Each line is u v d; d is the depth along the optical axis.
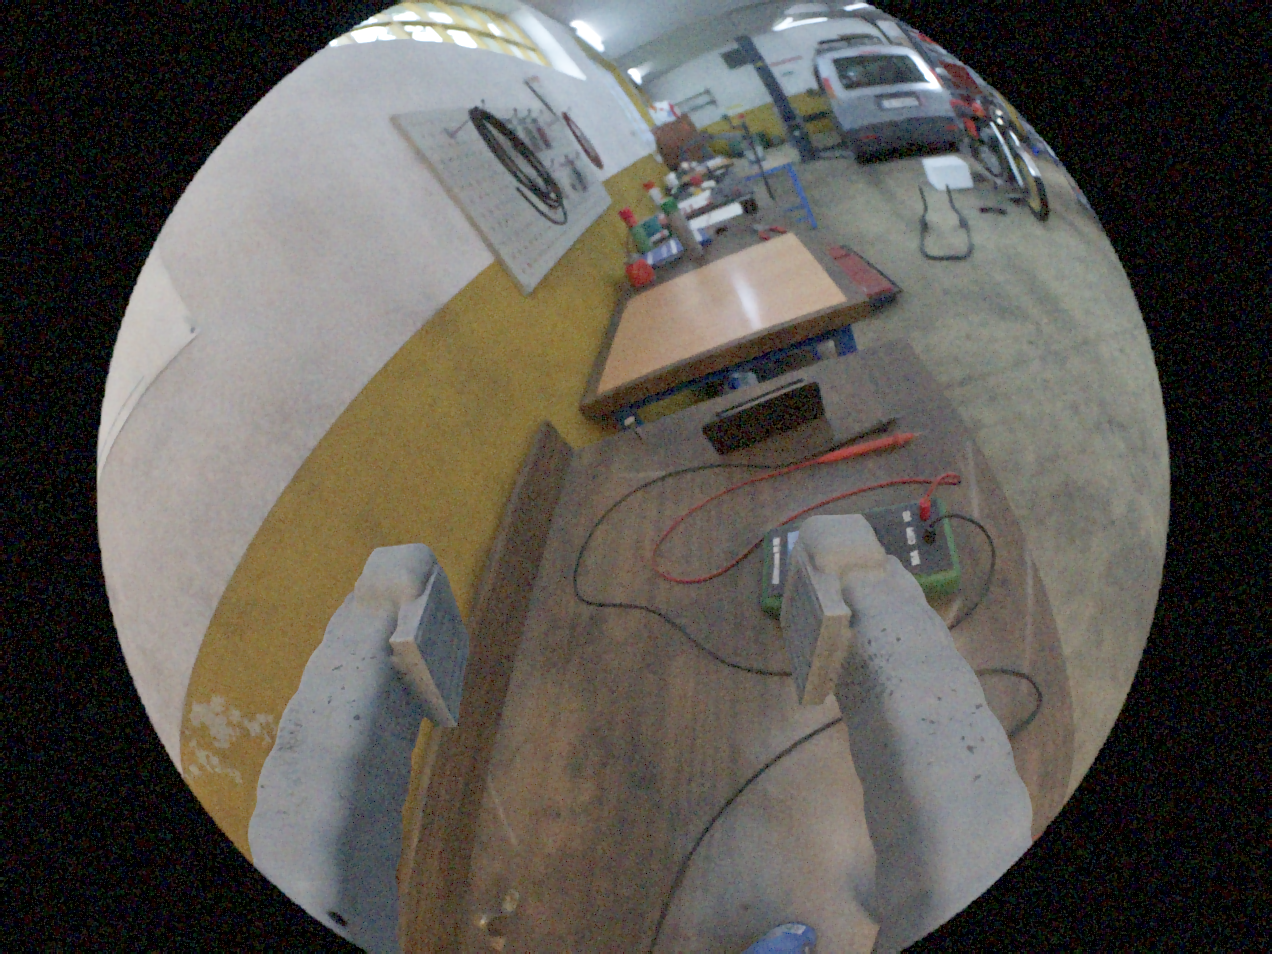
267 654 0.269
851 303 0.647
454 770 0.372
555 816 0.339
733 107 8.120
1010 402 1.228
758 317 0.764
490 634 0.489
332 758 0.063
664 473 0.605
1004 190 2.169
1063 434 1.006
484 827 0.357
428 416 0.531
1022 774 0.163
